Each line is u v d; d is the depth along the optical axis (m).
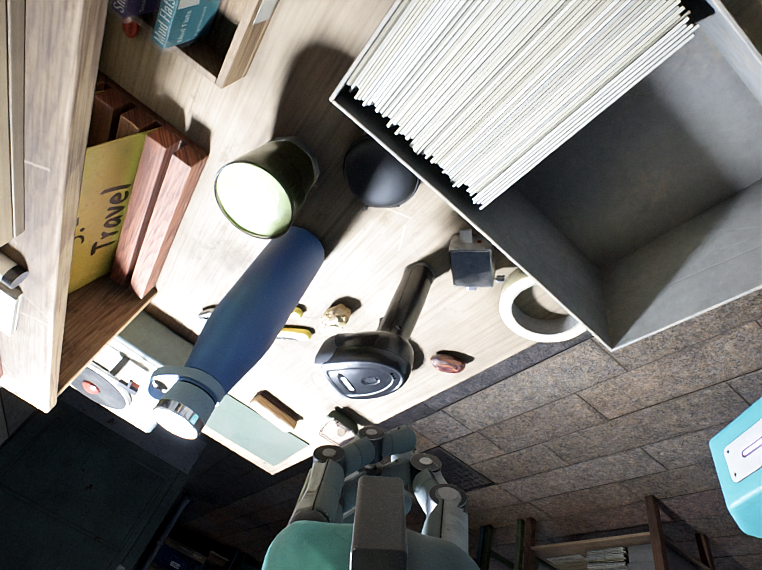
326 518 0.155
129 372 0.771
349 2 0.351
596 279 0.416
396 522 0.113
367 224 0.495
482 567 2.482
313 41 0.380
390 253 0.512
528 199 0.413
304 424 0.861
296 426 0.877
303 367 0.726
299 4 0.363
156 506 2.741
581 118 0.256
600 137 0.357
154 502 2.747
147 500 2.732
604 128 0.352
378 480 0.130
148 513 2.696
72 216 0.277
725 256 0.321
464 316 0.542
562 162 0.381
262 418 0.893
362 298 0.576
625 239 0.409
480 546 2.597
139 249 0.617
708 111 0.320
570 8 0.223
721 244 0.331
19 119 0.213
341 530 0.137
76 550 2.407
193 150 0.483
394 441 0.212
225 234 0.575
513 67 0.250
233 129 0.465
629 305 0.373
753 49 0.205
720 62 0.299
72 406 2.782
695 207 0.369
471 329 0.552
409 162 0.308
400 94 0.284
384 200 0.427
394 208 0.470
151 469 2.836
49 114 0.210
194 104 0.459
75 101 0.204
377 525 0.111
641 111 0.335
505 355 0.564
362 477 0.132
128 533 2.581
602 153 0.365
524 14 0.232
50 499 2.466
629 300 0.376
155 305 0.744
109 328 0.637
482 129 0.279
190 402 0.351
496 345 0.557
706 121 0.325
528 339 0.534
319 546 0.131
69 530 2.438
